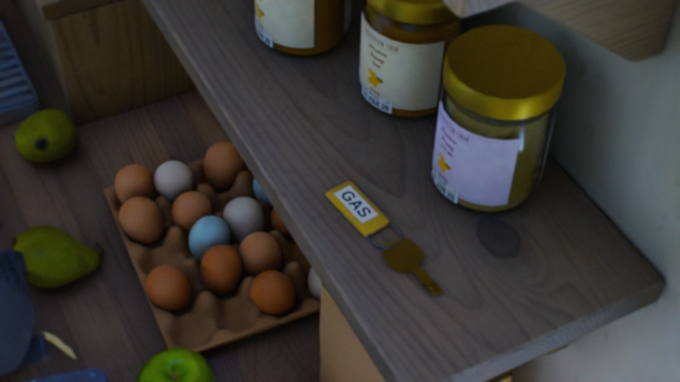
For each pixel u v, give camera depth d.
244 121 0.741
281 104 0.754
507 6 0.716
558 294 0.640
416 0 0.670
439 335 0.617
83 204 1.165
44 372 1.012
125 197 1.124
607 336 0.742
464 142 0.641
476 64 0.627
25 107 1.244
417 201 0.691
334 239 0.667
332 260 0.655
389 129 0.739
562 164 0.719
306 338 1.047
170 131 1.249
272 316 1.039
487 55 0.633
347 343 0.865
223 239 1.073
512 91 0.611
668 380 0.690
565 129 0.701
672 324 0.664
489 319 0.626
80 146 1.228
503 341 0.615
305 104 0.755
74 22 1.147
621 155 0.653
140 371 0.951
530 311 0.631
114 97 1.246
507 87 0.613
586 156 0.689
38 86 1.300
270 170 0.708
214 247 1.054
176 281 1.025
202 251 1.074
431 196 0.695
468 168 0.653
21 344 0.713
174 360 0.948
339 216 0.681
